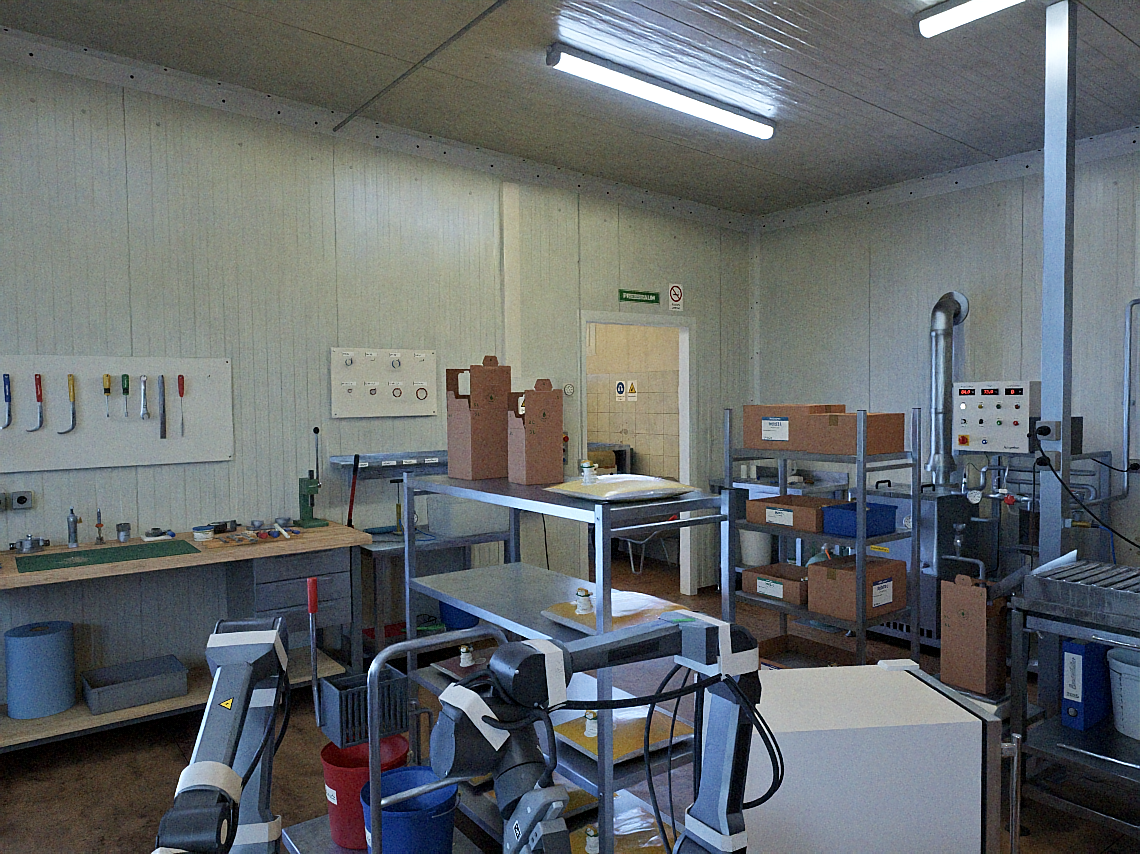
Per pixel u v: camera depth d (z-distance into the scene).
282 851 2.824
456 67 3.885
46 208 3.783
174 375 4.104
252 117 4.315
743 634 0.975
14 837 2.936
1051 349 3.203
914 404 5.567
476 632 2.205
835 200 5.978
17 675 3.514
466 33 3.537
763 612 5.821
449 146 5.000
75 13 3.458
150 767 3.482
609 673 2.100
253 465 4.365
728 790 0.992
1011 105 4.151
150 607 4.088
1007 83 3.895
